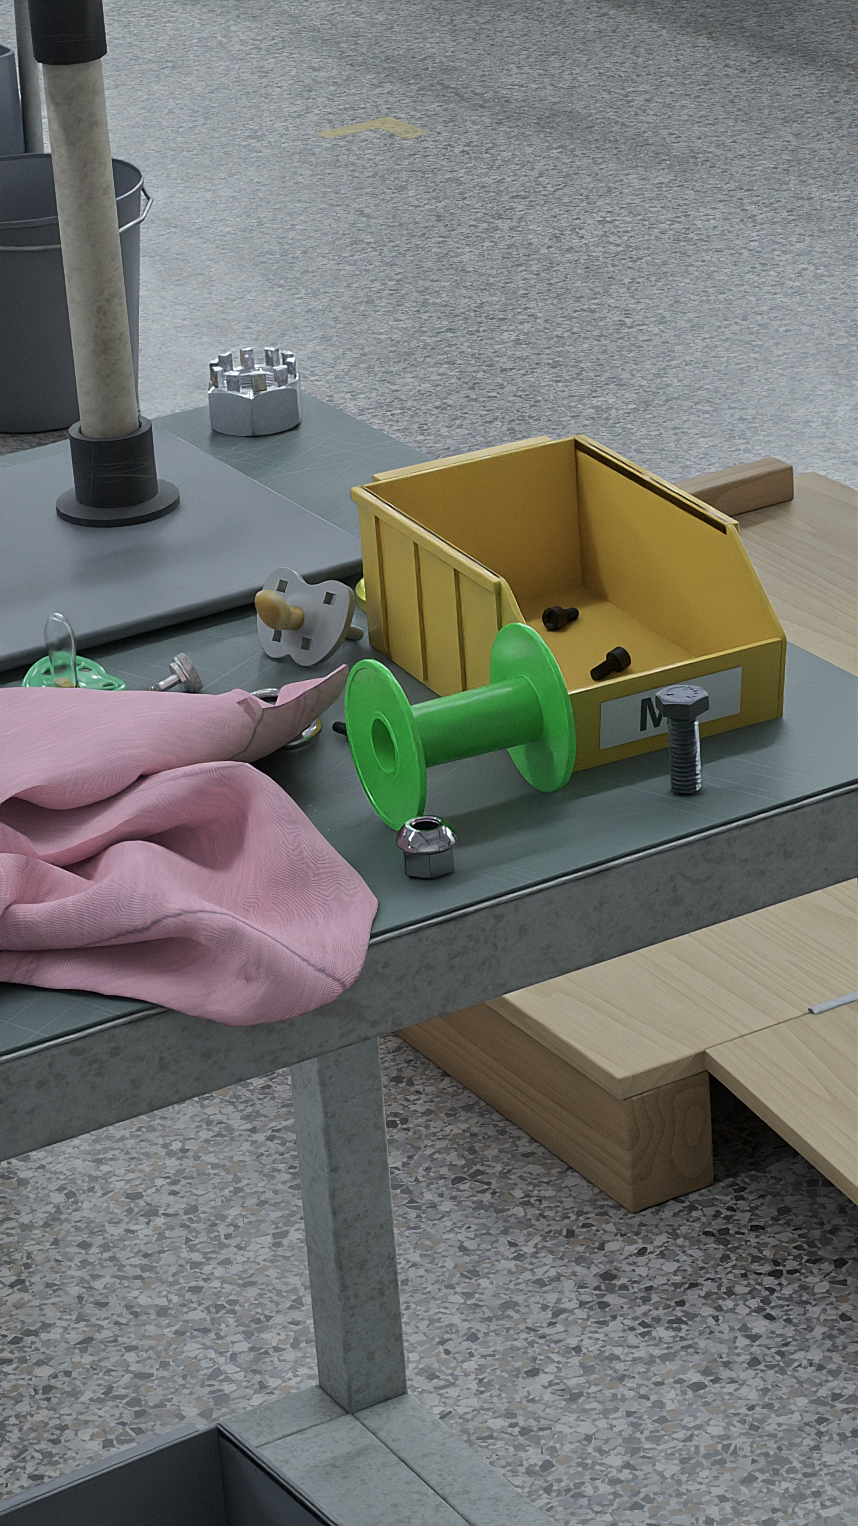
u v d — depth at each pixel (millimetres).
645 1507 2434
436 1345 2618
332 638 1728
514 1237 2737
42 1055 1436
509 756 1637
